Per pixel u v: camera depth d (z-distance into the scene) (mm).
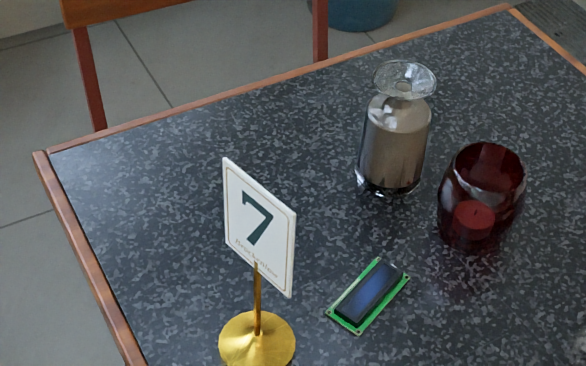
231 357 655
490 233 769
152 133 842
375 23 2223
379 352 674
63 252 1674
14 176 1813
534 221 782
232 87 2058
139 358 660
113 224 755
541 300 718
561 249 760
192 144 833
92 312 1577
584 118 889
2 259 1654
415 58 949
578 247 762
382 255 745
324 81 912
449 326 695
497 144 854
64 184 787
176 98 2019
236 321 679
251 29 2230
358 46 2200
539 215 788
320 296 710
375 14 2189
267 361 653
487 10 1024
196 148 829
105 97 2010
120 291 704
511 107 897
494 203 796
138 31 2200
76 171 800
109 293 703
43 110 1967
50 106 1978
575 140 864
